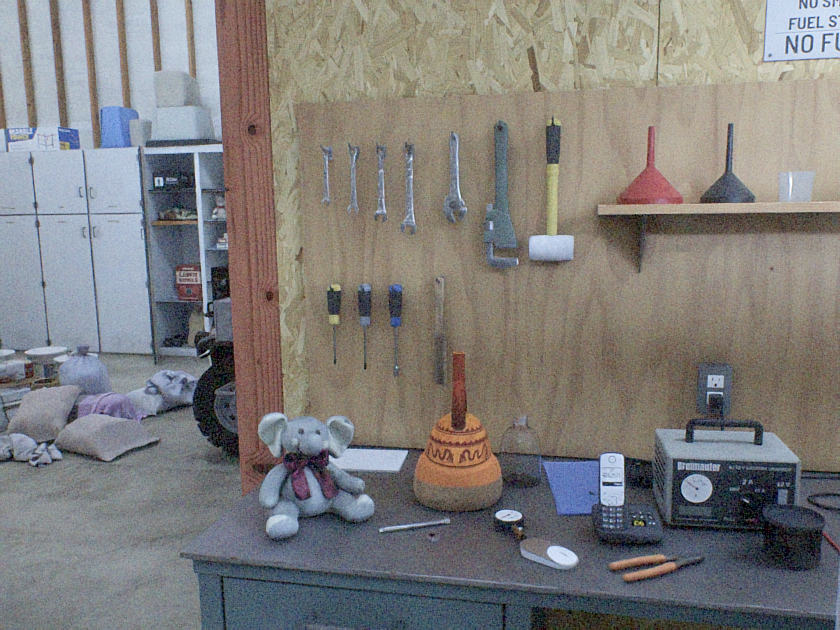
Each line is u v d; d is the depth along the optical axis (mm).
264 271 1935
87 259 7638
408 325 1851
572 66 1694
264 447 2015
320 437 1520
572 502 1547
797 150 1603
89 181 7494
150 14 7798
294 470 1499
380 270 1845
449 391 1855
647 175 1570
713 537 1384
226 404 4532
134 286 7570
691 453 1404
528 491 1616
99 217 7533
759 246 1649
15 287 7875
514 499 1574
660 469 1472
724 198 1523
